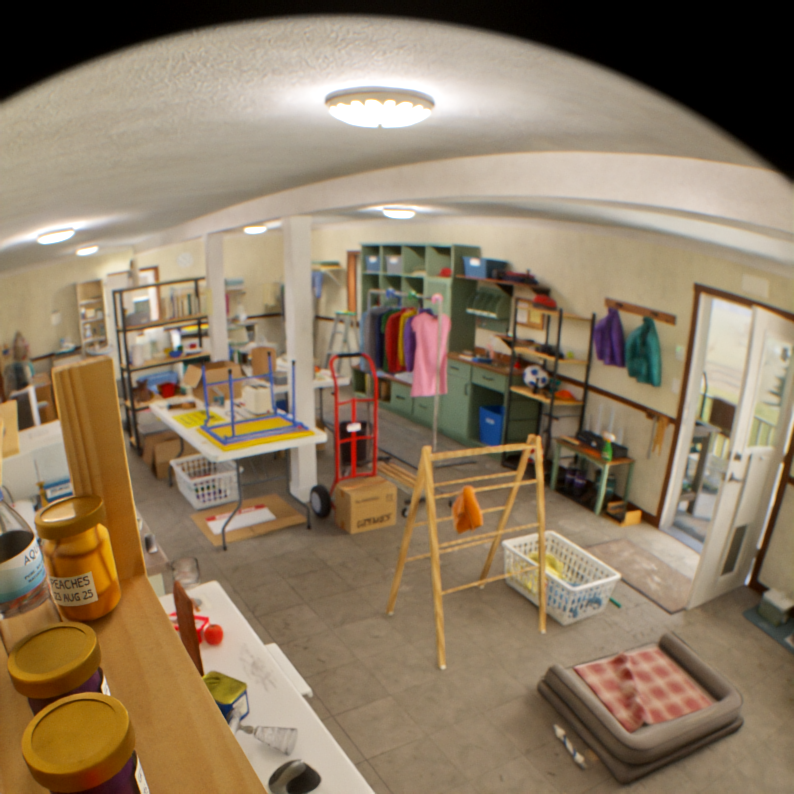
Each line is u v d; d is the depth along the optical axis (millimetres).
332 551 3986
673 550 4175
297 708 1579
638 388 4044
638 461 4378
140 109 940
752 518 3305
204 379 3548
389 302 6047
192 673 555
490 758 2619
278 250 7702
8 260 4496
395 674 3039
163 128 1172
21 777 461
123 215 3215
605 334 3923
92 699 387
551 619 3408
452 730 2748
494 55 636
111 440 580
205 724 506
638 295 3580
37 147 1046
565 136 1171
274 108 1101
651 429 4118
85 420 551
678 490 4276
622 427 4373
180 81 783
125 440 6195
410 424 6269
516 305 4252
